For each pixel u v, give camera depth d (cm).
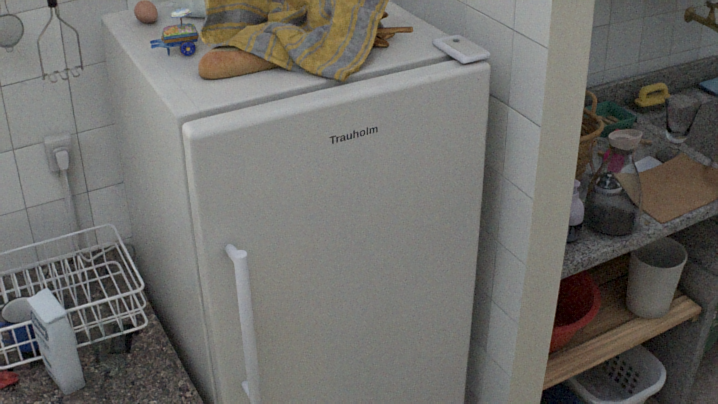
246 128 133.8
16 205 188.4
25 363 167.8
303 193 144.6
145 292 206.2
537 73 152.7
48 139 182.6
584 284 240.4
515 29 155.1
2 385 160.4
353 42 148.8
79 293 188.2
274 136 136.9
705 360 293.3
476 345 197.0
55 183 191.0
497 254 179.7
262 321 152.8
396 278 163.9
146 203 175.0
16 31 171.1
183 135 132.9
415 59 151.9
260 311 151.6
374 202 152.9
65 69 174.9
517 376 187.4
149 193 169.4
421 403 185.1
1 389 160.9
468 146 157.7
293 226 146.7
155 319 181.0
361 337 166.6
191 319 163.5
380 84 143.9
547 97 153.3
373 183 150.8
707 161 236.9
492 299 185.8
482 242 183.9
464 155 158.2
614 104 258.0
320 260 152.9
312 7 154.7
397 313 168.4
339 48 147.5
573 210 199.3
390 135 147.9
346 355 166.9
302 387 165.2
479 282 189.1
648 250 249.0
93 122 189.2
